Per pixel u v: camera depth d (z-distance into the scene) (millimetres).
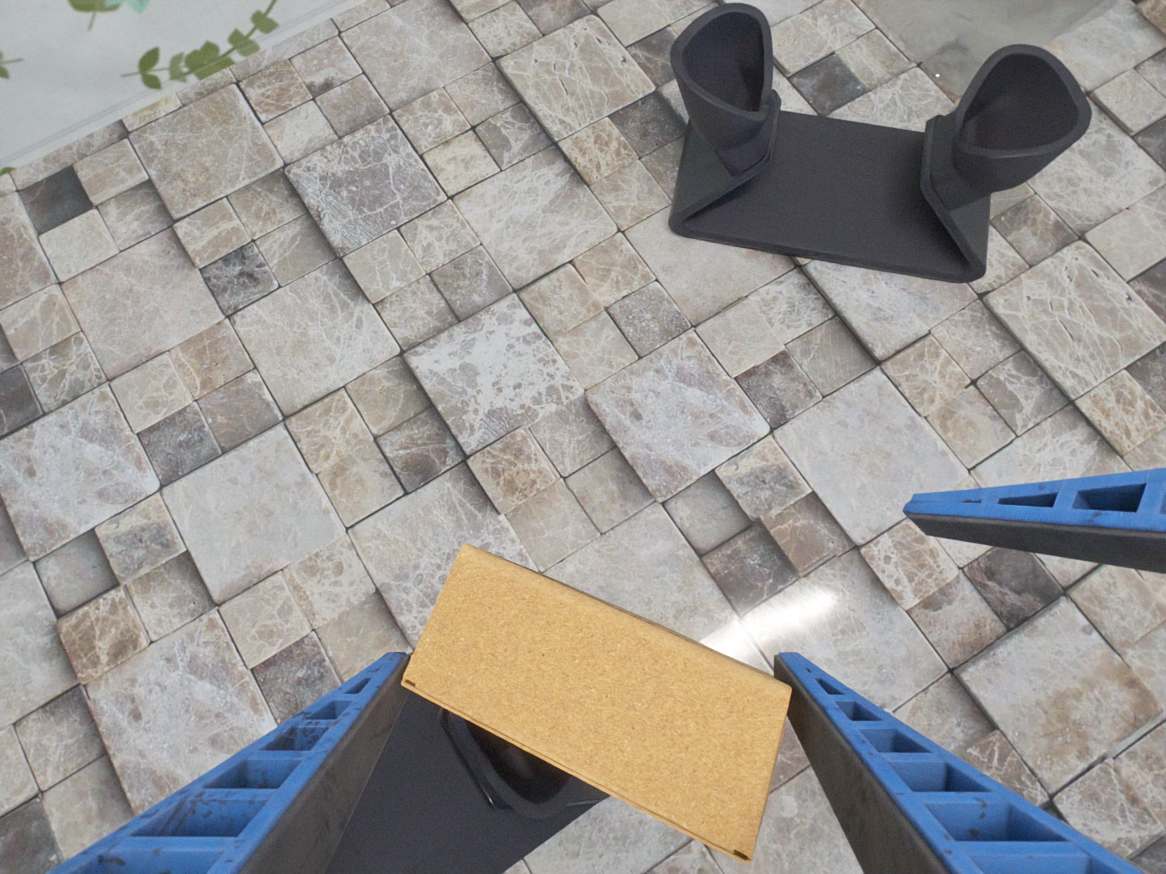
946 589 420
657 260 483
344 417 456
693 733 152
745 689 152
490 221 493
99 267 489
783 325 468
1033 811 104
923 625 415
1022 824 105
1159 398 450
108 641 420
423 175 504
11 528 440
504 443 449
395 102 522
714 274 479
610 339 467
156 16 481
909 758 121
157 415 458
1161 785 390
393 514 438
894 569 424
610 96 520
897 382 456
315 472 446
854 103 515
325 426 454
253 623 422
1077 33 528
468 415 455
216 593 427
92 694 412
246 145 514
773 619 417
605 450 447
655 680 156
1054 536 143
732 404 454
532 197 498
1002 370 457
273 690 411
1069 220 486
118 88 505
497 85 524
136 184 506
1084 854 95
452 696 164
